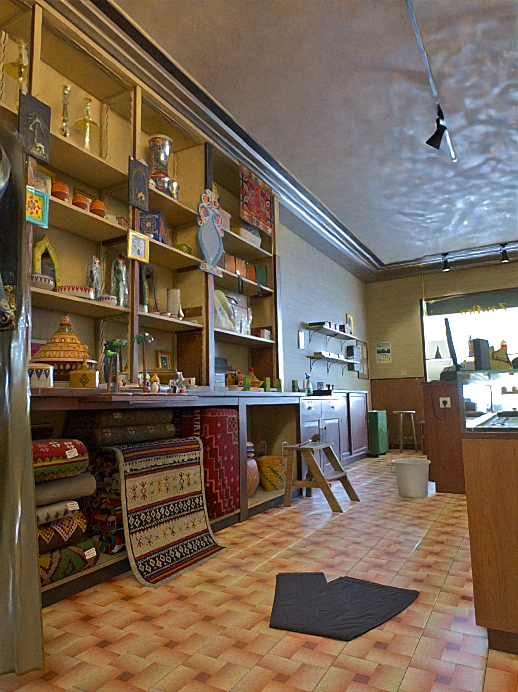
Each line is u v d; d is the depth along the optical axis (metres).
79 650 1.473
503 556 1.417
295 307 5.231
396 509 3.276
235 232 3.764
